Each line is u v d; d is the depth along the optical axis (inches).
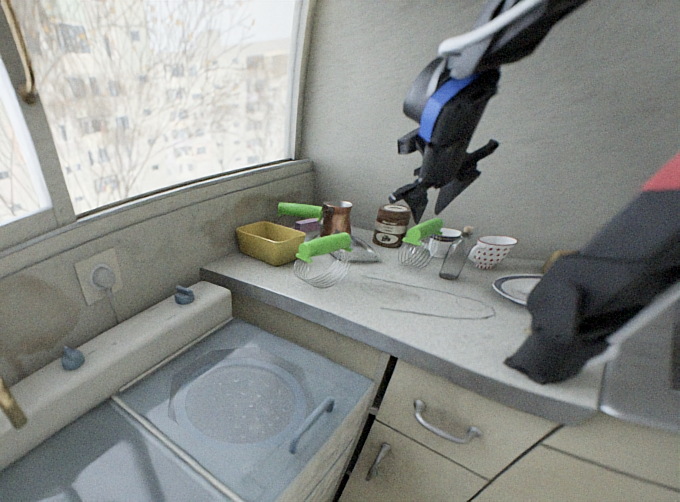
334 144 31.43
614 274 12.03
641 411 13.34
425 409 20.38
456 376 17.04
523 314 19.48
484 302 21.04
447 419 19.44
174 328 23.66
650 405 13.54
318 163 33.79
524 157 23.06
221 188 27.03
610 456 14.54
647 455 13.84
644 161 20.73
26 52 13.52
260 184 30.07
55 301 21.40
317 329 24.94
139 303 26.59
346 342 23.50
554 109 21.58
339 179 33.16
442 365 17.39
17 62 14.57
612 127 20.78
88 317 23.84
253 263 28.75
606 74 20.27
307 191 35.34
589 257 13.10
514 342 17.50
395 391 21.59
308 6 26.44
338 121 29.96
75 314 22.96
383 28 24.85
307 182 34.56
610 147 21.07
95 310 23.99
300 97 30.48
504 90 22.39
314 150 33.26
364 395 20.04
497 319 19.38
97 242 21.51
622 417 13.25
